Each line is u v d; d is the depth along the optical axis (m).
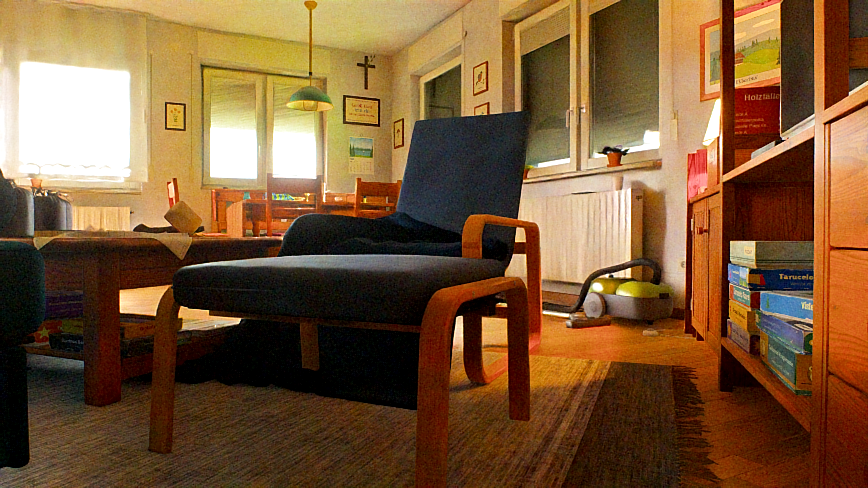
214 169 5.824
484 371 1.691
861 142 0.711
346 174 6.365
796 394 1.045
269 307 1.059
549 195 4.095
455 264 1.149
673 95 3.118
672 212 3.150
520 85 4.571
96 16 5.094
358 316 0.983
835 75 0.832
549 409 1.478
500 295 4.072
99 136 5.342
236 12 5.264
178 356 1.738
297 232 1.908
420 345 0.937
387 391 1.622
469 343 1.670
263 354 1.800
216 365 1.793
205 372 1.780
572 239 3.692
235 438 1.261
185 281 1.135
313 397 1.588
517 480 1.046
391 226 2.410
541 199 3.962
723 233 1.650
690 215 2.497
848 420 0.745
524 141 2.342
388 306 0.949
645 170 3.317
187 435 1.277
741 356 1.389
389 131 6.597
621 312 2.912
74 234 1.653
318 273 1.016
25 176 4.831
